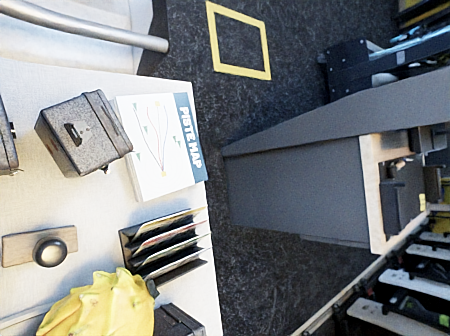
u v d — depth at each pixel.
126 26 1.033
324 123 1.030
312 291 2.009
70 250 0.265
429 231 3.879
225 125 1.546
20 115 0.257
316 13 2.329
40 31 0.858
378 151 0.952
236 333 1.498
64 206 0.276
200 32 1.470
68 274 0.274
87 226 0.289
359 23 2.949
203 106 1.450
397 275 2.610
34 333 0.255
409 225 1.135
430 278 2.385
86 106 0.221
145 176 0.316
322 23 2.387
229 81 1.589
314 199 1.109
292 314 1.836
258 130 1.731
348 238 1.018
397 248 3.255
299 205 1.167
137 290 0.249
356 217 0.987
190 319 0.298
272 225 1.294
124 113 0.305
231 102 1.589
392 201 0.902
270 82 1.842
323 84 2.319
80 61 0.937
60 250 0.219
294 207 1.187
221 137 1.520
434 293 2.301
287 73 1.980
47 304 0.257
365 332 2.182
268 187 1.287
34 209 0.259
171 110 0.345
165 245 0.341
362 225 0.974
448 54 2.041
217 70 1.532
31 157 0.260
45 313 0.260
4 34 0.809
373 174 0.920
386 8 3.566
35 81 0.267
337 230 1.048
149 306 0.252
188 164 0.356
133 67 1.060
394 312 1.977
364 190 0.956
